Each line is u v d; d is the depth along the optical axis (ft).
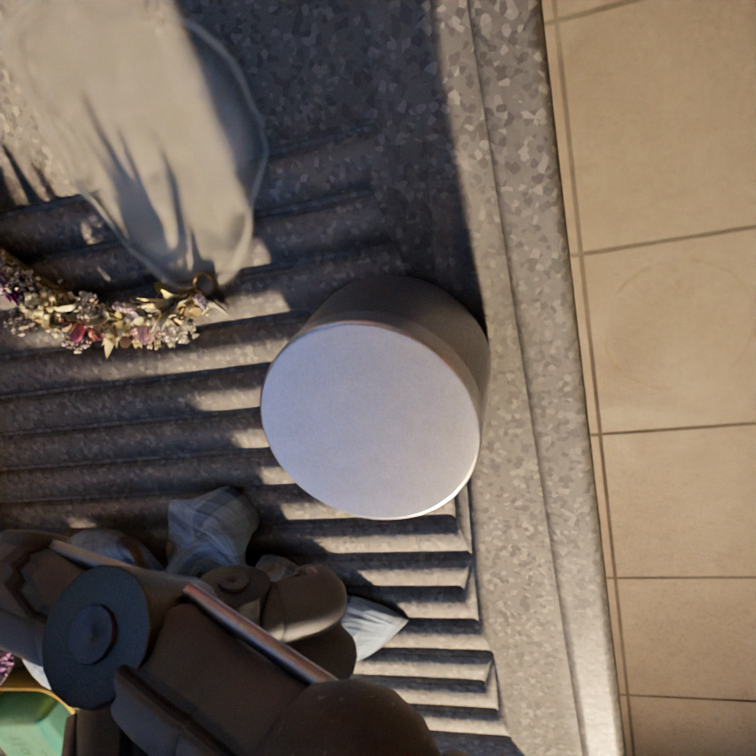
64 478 1.172
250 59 0.770
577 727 1.137
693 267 2.927
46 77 0.841
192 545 1.049
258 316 0.931
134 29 0.787
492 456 0.933
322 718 0.183
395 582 1.089
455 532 1.011
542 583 1.014
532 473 0.929
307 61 0.755
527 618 1.053
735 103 2.612
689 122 2.680
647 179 2.812
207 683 0.206
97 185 0.893
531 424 0.895
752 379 3.086
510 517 0.973
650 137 2.738
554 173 0.712
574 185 2.895
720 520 3.459
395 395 0.717
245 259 0.888
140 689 0.204
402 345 0.688
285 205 0.847
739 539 3.482
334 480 0.791
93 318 0.948
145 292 0.960
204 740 0.191
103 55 0.804
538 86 0.675
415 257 0.829
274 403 0.762
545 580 1.010
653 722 4.229
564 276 0.757
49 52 0.819
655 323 3.079
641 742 4.337
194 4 0.757
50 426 1.122
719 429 3.236
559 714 1.134
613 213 2.907
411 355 0.690
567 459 0.861
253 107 0.794
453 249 0.812
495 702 1.160
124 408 1.062
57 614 0.228
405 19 0.711
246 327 0.941
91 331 0.961
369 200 0.812
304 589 0.350
